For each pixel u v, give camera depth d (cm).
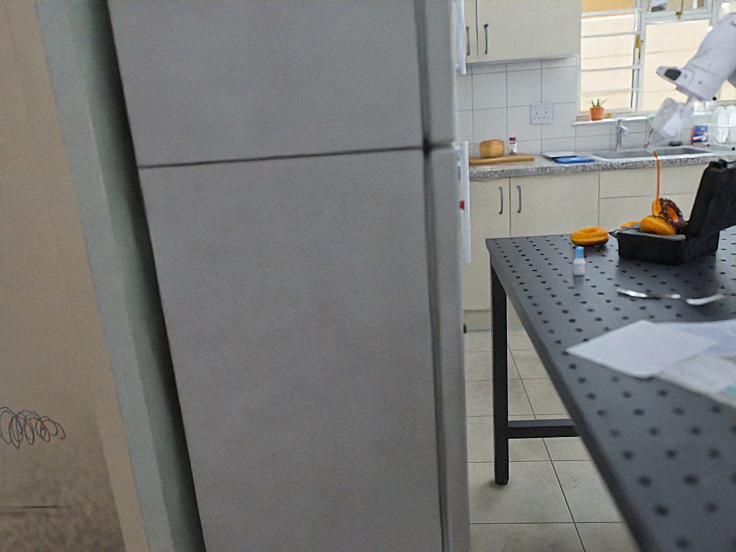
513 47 315.0
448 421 126.6
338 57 108.1
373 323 121.8
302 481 133.7
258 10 106.9
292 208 116.5
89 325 121.0
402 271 118.3
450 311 119.8
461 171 164.8
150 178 117.1
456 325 120.5
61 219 115.2
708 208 134.7
